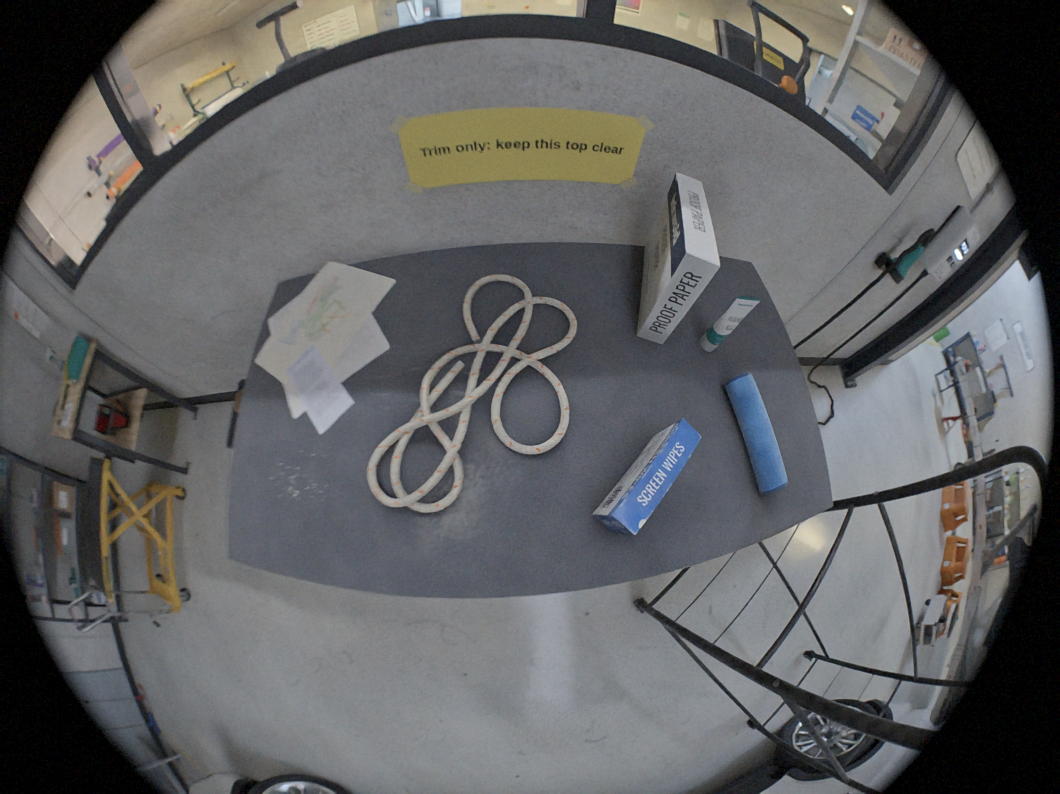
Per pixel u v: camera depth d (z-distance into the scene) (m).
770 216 0.493
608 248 0.570
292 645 0.819
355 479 0.402
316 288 0.534
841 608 0.796
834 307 0.797
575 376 0.464
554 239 0.626
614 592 0.982
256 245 0.479
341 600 0.936
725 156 0.381
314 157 0.348
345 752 0.597
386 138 0.358
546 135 0.388
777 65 0.287
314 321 0.502
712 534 0.374
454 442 0.403
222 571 0.899
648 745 0.667
